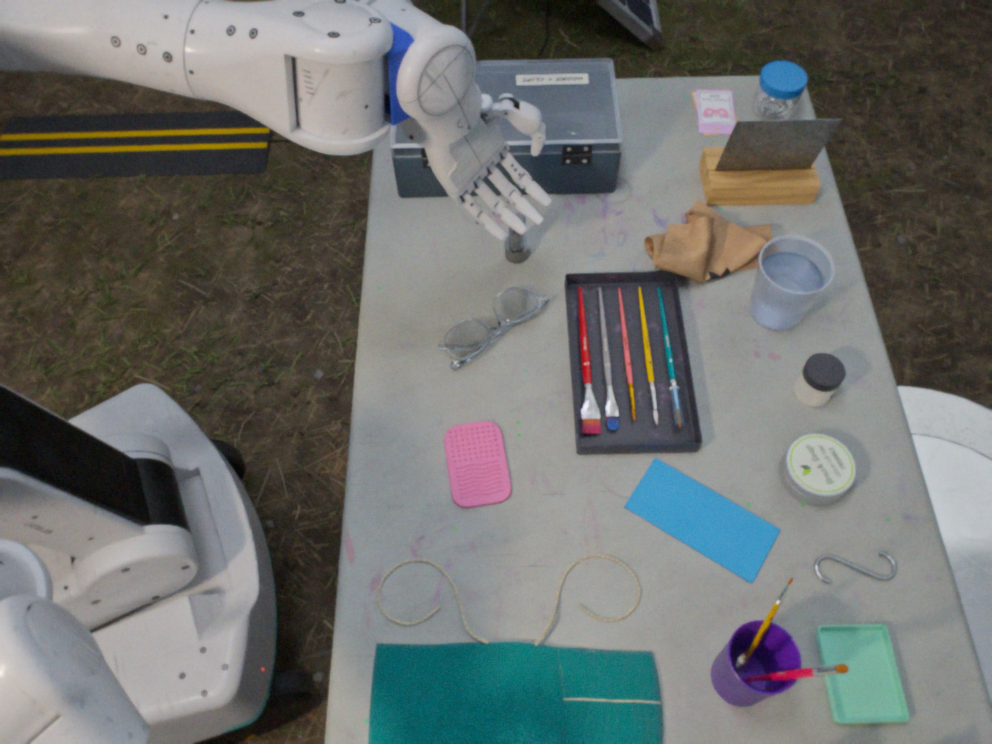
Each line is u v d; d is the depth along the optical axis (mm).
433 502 851
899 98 2198
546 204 880
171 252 1974
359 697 756
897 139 2121
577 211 1047
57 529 984
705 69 2267
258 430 1728
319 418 1740
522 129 802
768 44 2316
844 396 906
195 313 1882
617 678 754
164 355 1826
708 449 876
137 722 478
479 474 861
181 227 2013
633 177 1074
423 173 1025
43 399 1775
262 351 1827
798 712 743
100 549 1061
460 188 827
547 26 2364
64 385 1792
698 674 761
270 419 1741
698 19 2376
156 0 628
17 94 2267
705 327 955
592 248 1016
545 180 1038
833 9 2389
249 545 1265
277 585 1561
